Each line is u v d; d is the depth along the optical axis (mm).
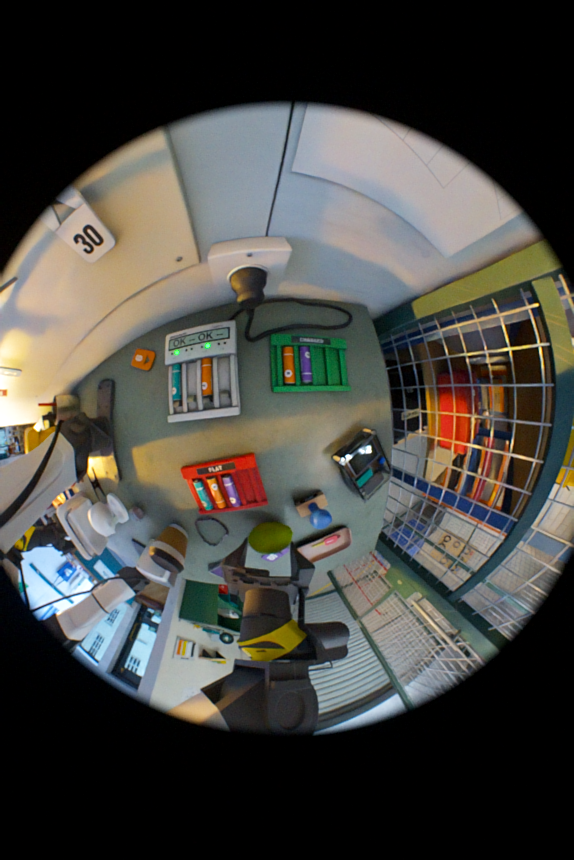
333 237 82
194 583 788
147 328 183
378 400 269
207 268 115
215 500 217
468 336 218
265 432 240
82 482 139
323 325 242
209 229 50
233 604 878
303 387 231
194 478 221
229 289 140
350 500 276
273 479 247
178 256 66
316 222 59
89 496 153
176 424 216
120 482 193
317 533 271
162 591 437
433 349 303
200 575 236
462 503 155
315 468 257
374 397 267
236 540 245
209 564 239
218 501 216
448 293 82
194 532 230
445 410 291
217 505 219
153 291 106
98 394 160
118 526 184
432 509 1347
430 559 1082
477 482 595
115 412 187
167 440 215
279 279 139
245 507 230
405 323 226
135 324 149
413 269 92
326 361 236
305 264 143
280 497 251
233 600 957
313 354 232
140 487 206
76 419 76
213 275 105
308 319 237
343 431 260
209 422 225
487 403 332
